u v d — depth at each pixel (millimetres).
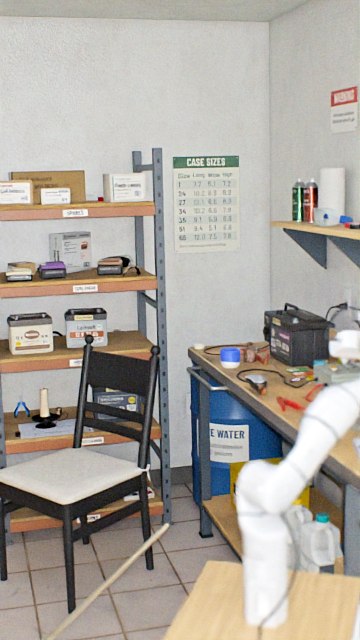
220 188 4369
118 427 3637
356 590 1855
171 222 4337
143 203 3783
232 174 4373
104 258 3951
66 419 4117
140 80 4181
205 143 4315
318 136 3795
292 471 1673
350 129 3471
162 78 4207
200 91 4265
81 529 3247
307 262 4011
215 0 3720
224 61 4271
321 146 3770
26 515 3912
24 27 4005
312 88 3825
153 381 3485
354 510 2246
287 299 4294
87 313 3965
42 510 3277
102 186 4219
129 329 4374
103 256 4278
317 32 3734
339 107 3558
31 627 3165
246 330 4538
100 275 3918
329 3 3597
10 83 4030
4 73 4016
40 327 3849
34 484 3305
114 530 4015
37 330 3847
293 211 3705
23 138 4086
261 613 1714
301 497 3190
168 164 4285
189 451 4568
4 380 4254
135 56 4156
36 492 3272
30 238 4172
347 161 3527
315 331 3372
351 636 1674
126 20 4117
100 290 3794
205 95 4275
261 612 1713
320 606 1791
